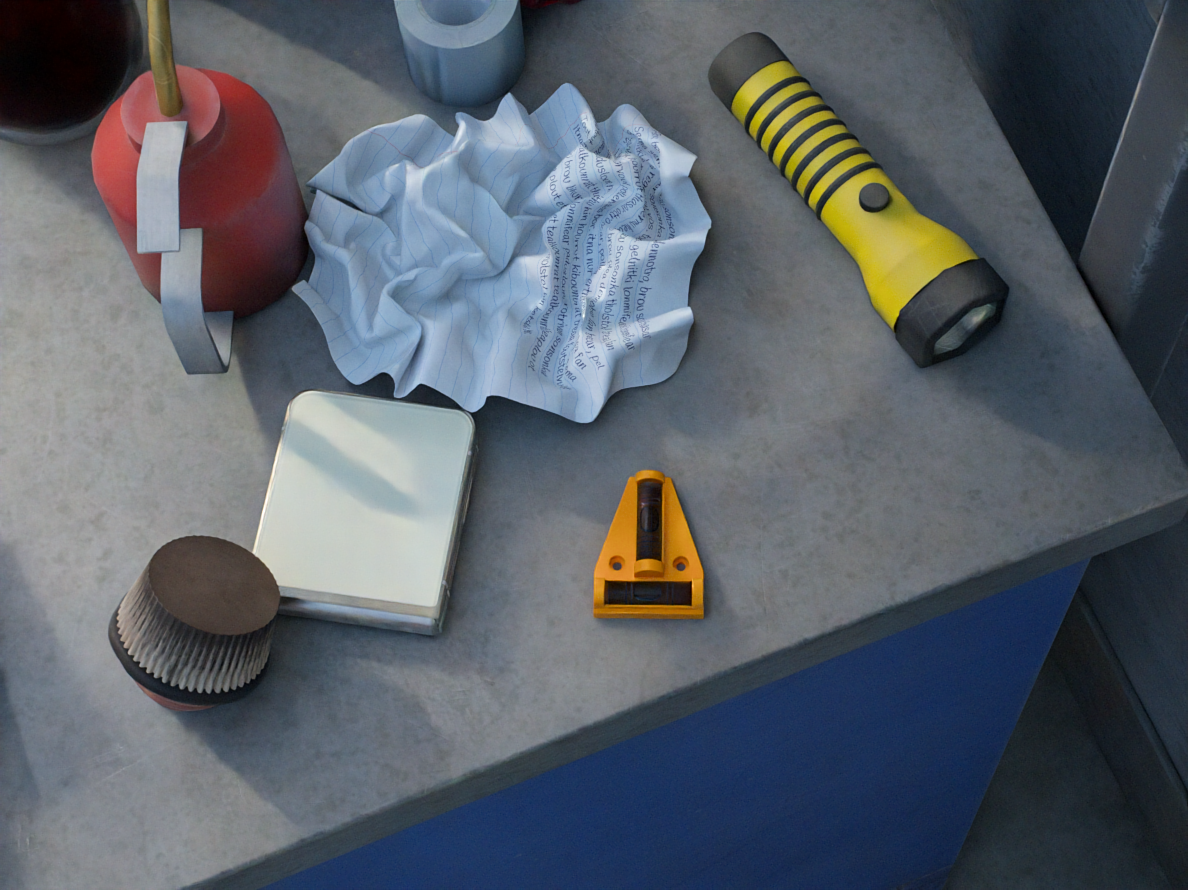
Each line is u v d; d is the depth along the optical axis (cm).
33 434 103.1
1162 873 178.9
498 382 100.0
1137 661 168.3
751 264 105.1
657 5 110.7
